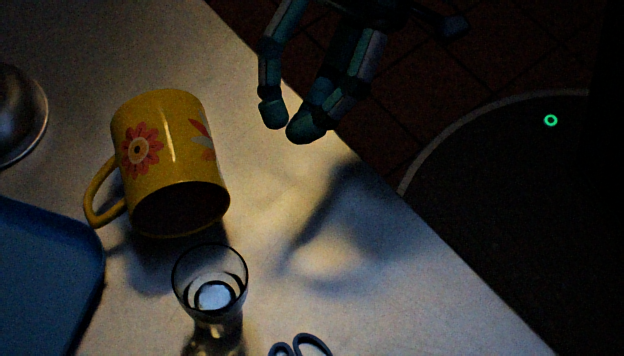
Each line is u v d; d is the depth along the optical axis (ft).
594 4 8.231
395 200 4.284
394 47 8.143
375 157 7.798
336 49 4.083
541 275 6.498
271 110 3.925
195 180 4.030
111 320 4.133
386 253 4.200
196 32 4.614
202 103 4.481
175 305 4.148
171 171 4.038
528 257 6.545
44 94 4.508
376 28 3.851
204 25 4.626
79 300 4.160
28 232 4.277
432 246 4.204
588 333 6.348
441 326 4.079
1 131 4.341
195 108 4.207
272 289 4.160
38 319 4.136
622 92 5.925
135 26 4.637
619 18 5.655
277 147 4.391
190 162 4.066
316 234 4.240
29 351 4.088
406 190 6.748
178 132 4.113
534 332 4.058
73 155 4.410
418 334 4.071
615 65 5.878
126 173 4.124
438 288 4.138
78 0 4.699
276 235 4.245
